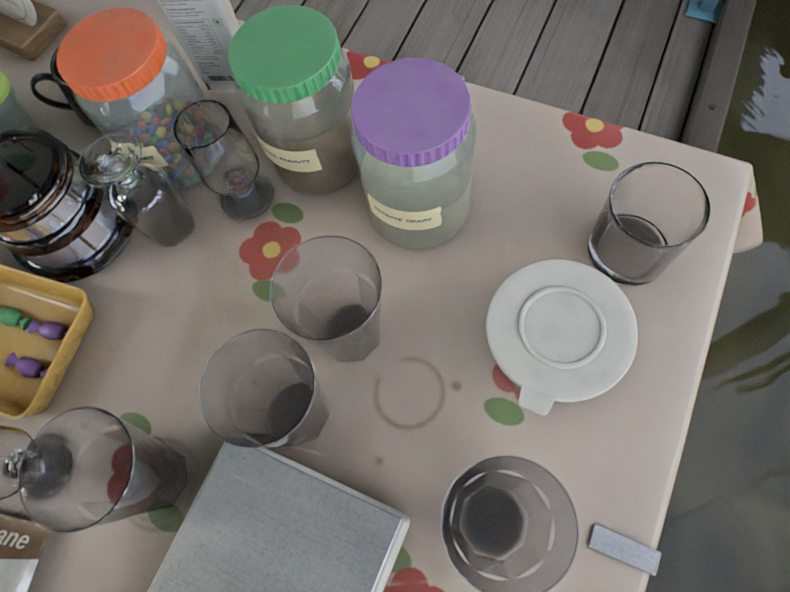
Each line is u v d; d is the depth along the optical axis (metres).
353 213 0.577
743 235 0.684
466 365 0.508
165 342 0.542
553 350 0.426
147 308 0.558
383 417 0.498
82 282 0.575
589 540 0.447
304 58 0.455
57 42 0.708
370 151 0.430
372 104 0.432
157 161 0.553
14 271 0.547
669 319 0.507
